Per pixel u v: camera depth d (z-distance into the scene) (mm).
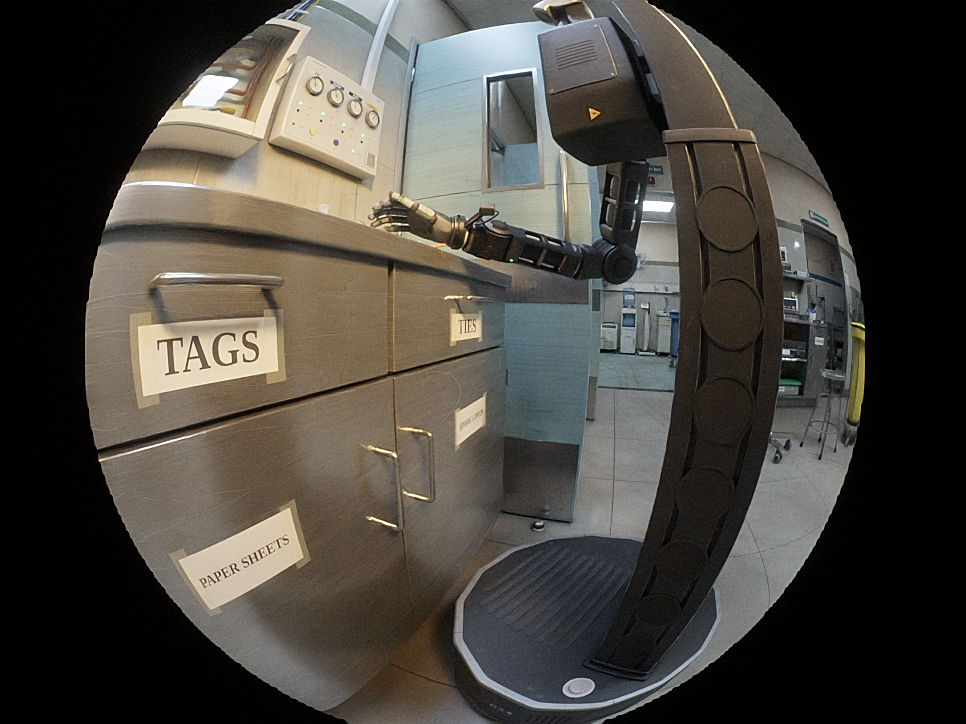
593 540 678
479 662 354
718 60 1107
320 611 313
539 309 1107
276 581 262
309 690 222
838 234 1836
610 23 270
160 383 176
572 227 1037
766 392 210
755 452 216
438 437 614
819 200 1955
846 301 1971
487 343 839
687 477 264
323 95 719
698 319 255
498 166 2503
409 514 526
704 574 237
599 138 390
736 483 231
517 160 2393
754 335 217
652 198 5144
